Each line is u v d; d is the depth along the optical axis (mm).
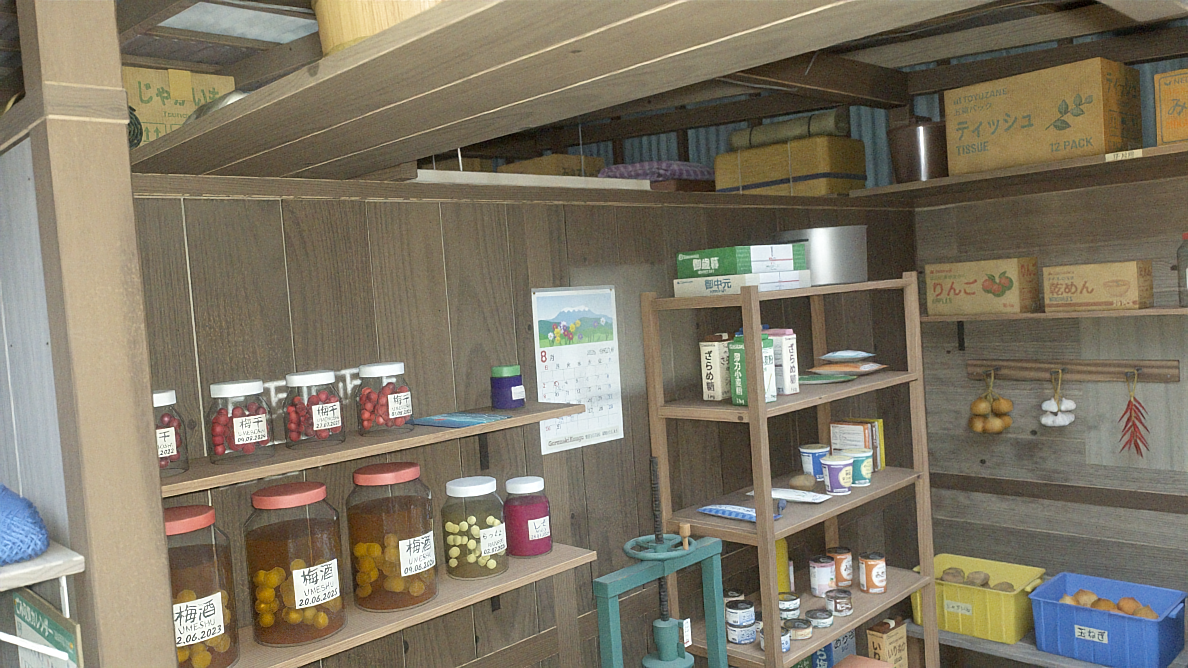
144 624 1063
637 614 2549
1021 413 3502
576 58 1080
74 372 1019
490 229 2220
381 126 1402
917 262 3748
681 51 1090
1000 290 3328
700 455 2760
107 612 1036
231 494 1767
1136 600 3152
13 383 1231
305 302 1880
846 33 1058
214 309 1752
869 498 2689
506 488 2116
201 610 1508
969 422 3512
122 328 1053
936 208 3675
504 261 2248
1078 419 3359
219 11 2991
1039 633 3156
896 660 2936
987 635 3288
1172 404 3137
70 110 1018
